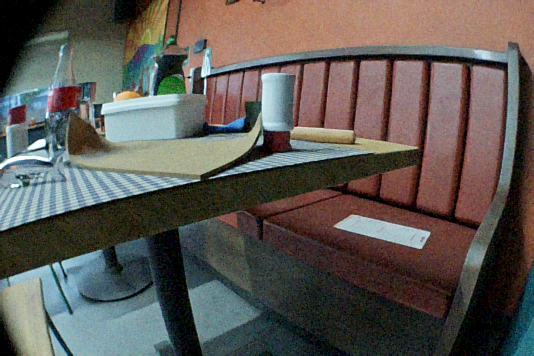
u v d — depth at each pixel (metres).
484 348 0.965
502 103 0.825
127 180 0.223
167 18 2.474
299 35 1.436
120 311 1.077
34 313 0.368
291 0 1.411
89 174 0.246
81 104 0.322
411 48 0.986
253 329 1.113
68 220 0.149
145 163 0.273
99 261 1.390
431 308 0.641
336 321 0.883
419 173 1.102
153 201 0.200
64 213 0.148
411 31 1.053
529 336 0.490
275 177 0.288
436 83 0.973
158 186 0.207
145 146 0.404
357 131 1.226
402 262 0.738
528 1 0.672
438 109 0.987
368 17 1.159
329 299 0.883
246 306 1.254
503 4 0.752
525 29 0.732
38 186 0.201
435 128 1.008
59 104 0.268
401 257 0.764
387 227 0.956
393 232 0.918
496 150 0.869
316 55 1.279
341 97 1.253
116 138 0.520
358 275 0.767
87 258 1.444
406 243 0.843
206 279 1.430
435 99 0.988
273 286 1.056
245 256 1.135
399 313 0.726
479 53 0.820
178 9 2.255
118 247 1.637
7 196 0.167
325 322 0.917
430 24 0.989
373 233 0.906
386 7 1.088
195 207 0.230
